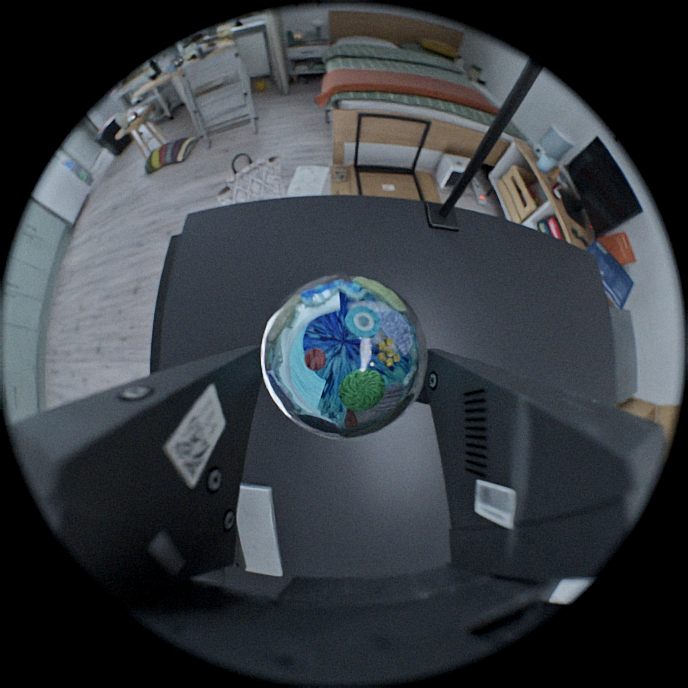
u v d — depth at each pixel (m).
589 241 0.649
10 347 0.537
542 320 0.357
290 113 1.319
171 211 1.181
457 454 0.064
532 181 0.917
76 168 0.920
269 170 0.852
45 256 0.865
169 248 0.365
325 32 0.847
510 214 1.026
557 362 0.348
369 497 0.317
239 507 0.295
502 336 0.351
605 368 0.349
